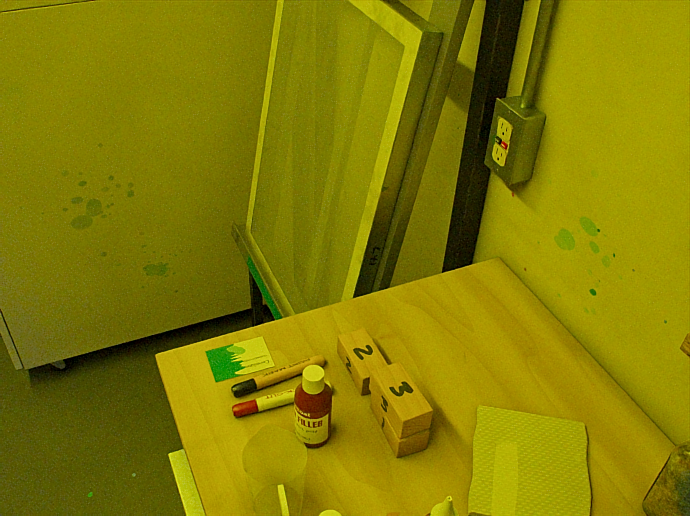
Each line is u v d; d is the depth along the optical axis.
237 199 1.949
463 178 1.191
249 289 2.181
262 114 1.657
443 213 1.374
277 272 1.708
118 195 1.782
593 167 0.945
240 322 2.325
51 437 1.943
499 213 1.189
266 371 0.998
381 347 1.043
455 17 1.008
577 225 1.006
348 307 1.107
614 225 0.934
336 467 0.879
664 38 0.782
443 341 1.057
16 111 1.541
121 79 1.599
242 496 0.843
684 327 0.860
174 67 1.636
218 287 2.122
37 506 1.776
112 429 1.973
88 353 2.192
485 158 1.109
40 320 1.917
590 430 0.936
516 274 1.185
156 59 1.605
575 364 1.029
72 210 1.752
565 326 1.091
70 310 1.940
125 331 2.073
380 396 0.896
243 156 1.870
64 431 1.960
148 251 1.930
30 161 1.626
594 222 0.970
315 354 1.027
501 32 1.007
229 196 1.932
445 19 1.030
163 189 1.828
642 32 0.809
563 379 1.006
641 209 0.881
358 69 1.211
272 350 1.030
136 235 1.881
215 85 1.709
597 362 1.034
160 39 1.580
